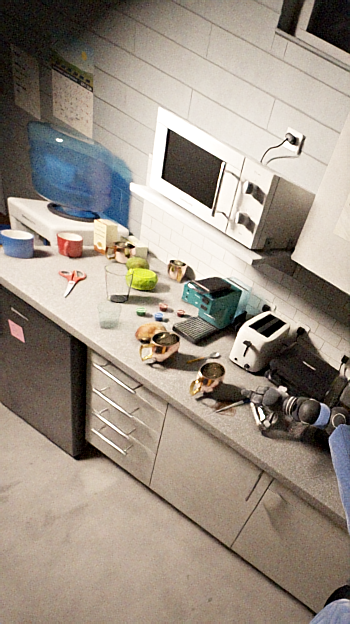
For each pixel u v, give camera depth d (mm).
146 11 1026
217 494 961
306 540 888
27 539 926
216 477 926
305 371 1030
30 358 964
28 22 1194
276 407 722
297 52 921
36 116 1352
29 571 874
